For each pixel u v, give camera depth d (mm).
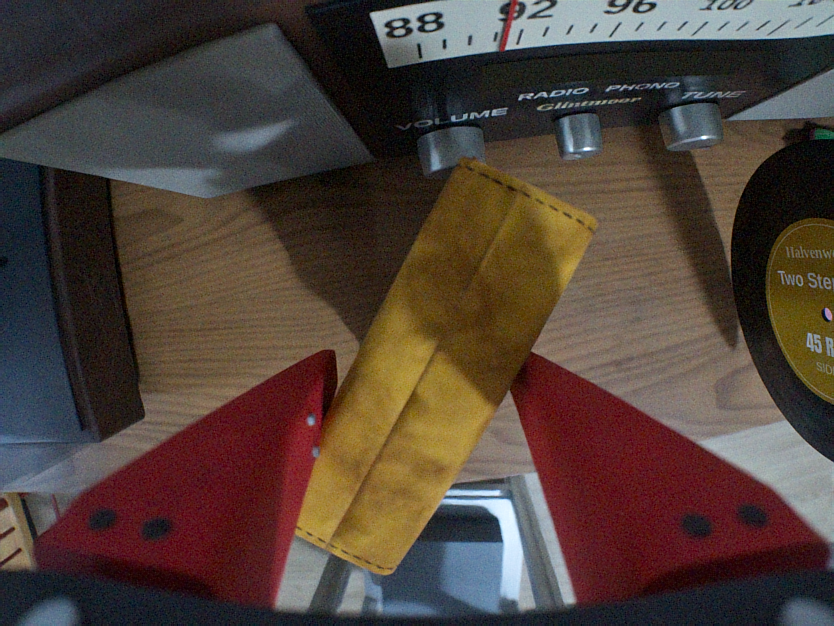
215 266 290
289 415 90
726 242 261
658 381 275
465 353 106
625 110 203
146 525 52
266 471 72
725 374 271
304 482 93
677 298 268
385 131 197
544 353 279
